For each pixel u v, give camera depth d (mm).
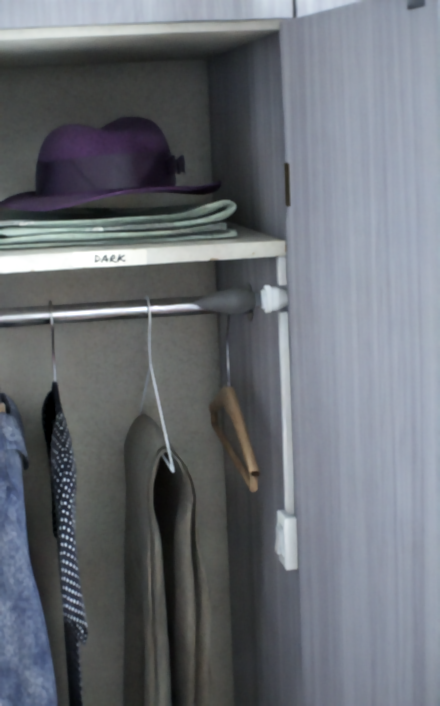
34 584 1670
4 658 1683
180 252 1612
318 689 1597
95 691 2240
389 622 1368
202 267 2167
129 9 1511
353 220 1375
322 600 1559
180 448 2203
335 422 1473
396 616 1350
